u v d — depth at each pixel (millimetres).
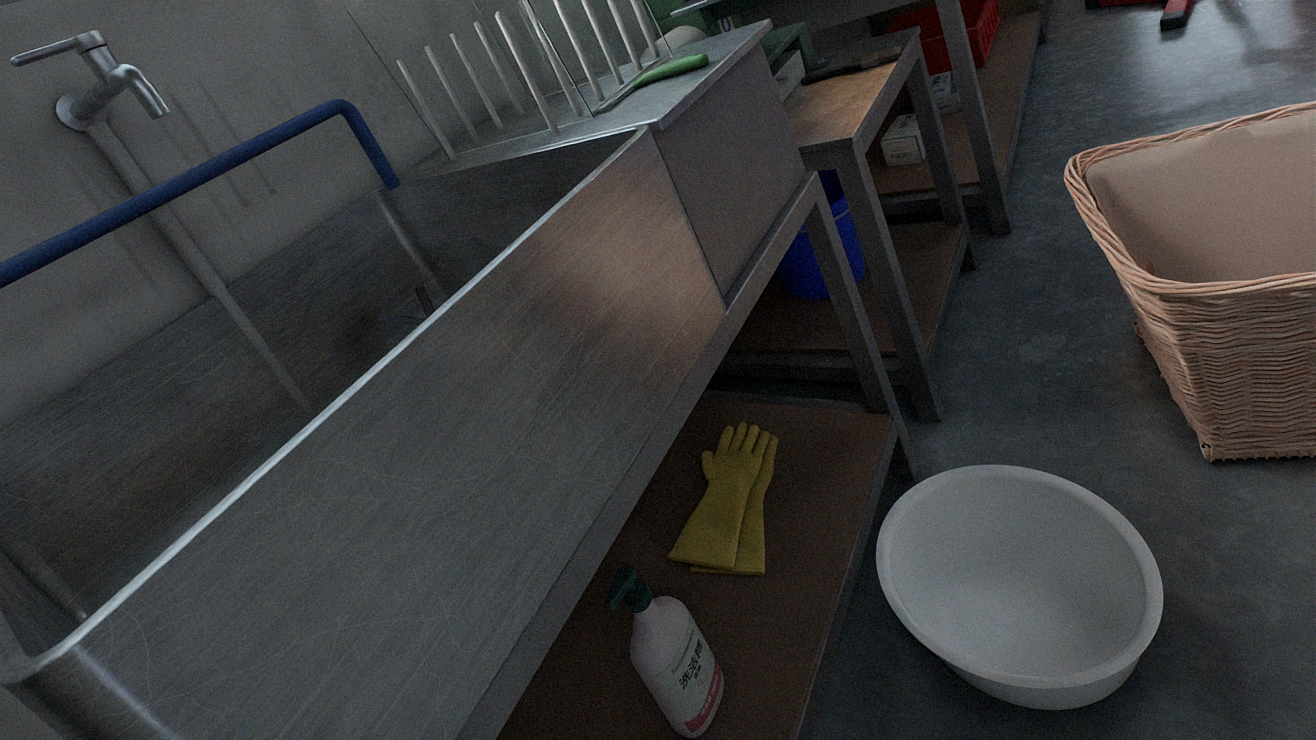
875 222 1114
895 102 2394
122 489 747
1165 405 1105
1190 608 850
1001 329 1407
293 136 873
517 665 486
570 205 573
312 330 926
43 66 751
